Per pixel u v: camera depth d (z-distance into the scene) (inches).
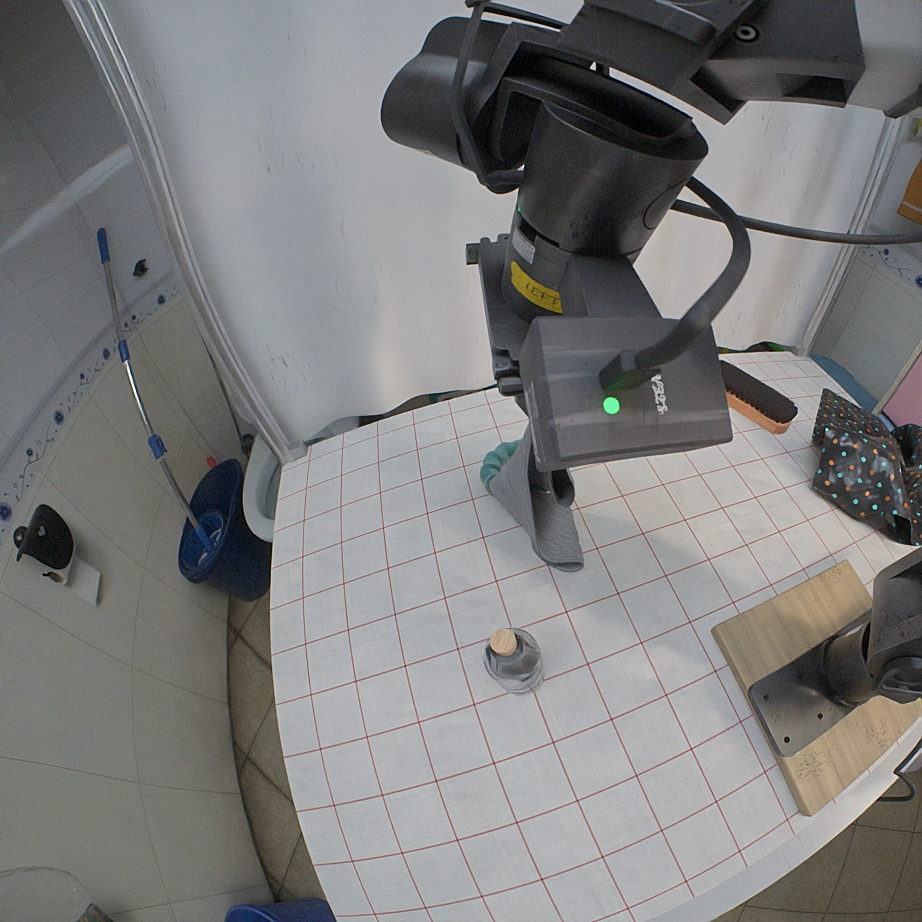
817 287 20.16
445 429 16.76
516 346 6.21
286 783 28.75
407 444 16.14
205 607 32.33
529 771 10.17
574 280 4.43
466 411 17.48
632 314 4.36
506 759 10.28
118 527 17.64
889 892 26.18
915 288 25.23
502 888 8.23
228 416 36.44
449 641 11.93
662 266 16.17
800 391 21.41
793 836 9.50
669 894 8.47
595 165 2.86
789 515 15.94
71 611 9.22
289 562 12.61
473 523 14.29
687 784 10.30
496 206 10.95
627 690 11.70
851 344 36.64
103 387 12.83
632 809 9.83
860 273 30.56
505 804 9.59
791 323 22.94
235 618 37.01
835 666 10.61
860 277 30.86
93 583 12.47
